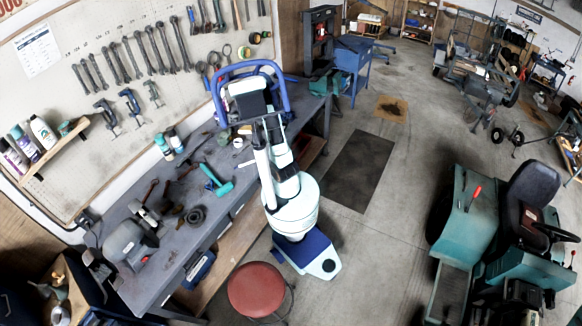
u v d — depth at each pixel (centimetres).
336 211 211.9
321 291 161.9
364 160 255.0
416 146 269.4
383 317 144.0
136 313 74.3
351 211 211.1
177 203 115.8
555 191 98.7
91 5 63.6
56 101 67.8
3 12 28.8
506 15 404.1
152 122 124.2
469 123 283.2
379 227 197.7
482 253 123.2
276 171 111.4
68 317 60.0
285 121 162.0
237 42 160.5
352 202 217.3
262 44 186.9
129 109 106.9
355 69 279.8
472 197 138.9
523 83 442.8
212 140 151.0
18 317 40.2
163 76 118.8
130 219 85.2
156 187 123.8
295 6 205.2
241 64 61.0
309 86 186.0
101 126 94.7
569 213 175.5
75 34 63.7
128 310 100.9
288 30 213.4
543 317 108.2
